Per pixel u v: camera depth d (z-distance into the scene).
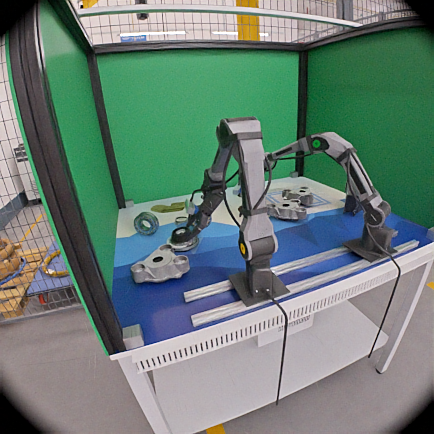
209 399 0.969
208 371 1.089
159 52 1.129
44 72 0.314
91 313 0.456
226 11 0.787
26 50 0.277
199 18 4.566
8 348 1.444
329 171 1.392
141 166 1.306
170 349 0.525
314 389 1.173
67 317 1.729
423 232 0.878
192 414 0.914
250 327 0.584
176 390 1.011
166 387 1.025
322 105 1.329
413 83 0.829
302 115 1.466
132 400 1.176
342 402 1.090
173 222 1.116
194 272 0.769
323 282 0.676
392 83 0.913
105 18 4.047
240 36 1.652
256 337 1.181
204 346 0.551
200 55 1.194
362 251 0.761
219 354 1.169
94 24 4.026
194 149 1.368
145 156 1.294
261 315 0.598
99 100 1.097
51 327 1.638
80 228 0.392
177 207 1.260
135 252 0.901
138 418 1.090
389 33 0.853
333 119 1.277
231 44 1.192
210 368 1.103
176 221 1.115
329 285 0.673
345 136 1.225
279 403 1.128
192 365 1.122
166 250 0.829
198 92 1.261
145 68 1.136
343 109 1.196
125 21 4.179
